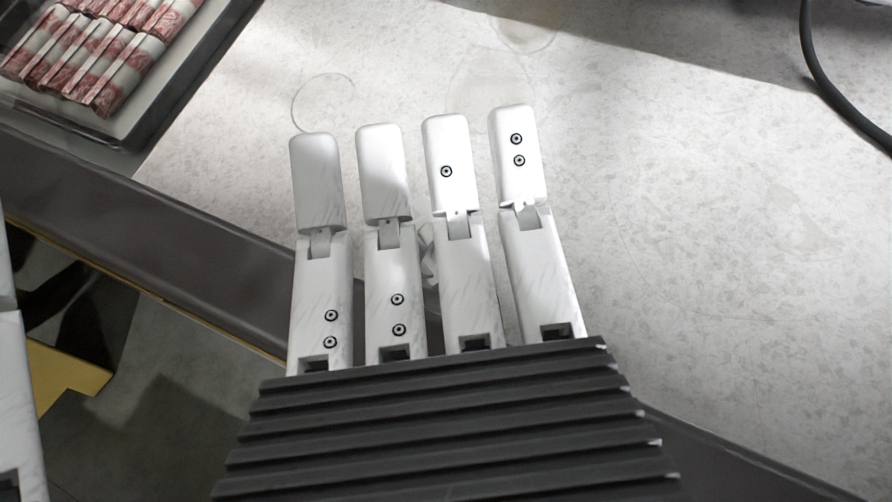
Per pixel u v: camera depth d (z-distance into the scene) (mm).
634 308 286
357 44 390
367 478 86
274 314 205
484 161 335
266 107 379
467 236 157
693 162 314
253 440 100
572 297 138
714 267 288
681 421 171
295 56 394
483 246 151
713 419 260
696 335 276
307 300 145
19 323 119
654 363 274
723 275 286
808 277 279
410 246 153
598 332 284
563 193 319
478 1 388
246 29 413
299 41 400
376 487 86
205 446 1163
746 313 277
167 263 221
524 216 157
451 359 113
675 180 311
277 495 87
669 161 316
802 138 310
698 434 168
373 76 376
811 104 317
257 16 417
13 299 123
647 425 89
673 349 275
